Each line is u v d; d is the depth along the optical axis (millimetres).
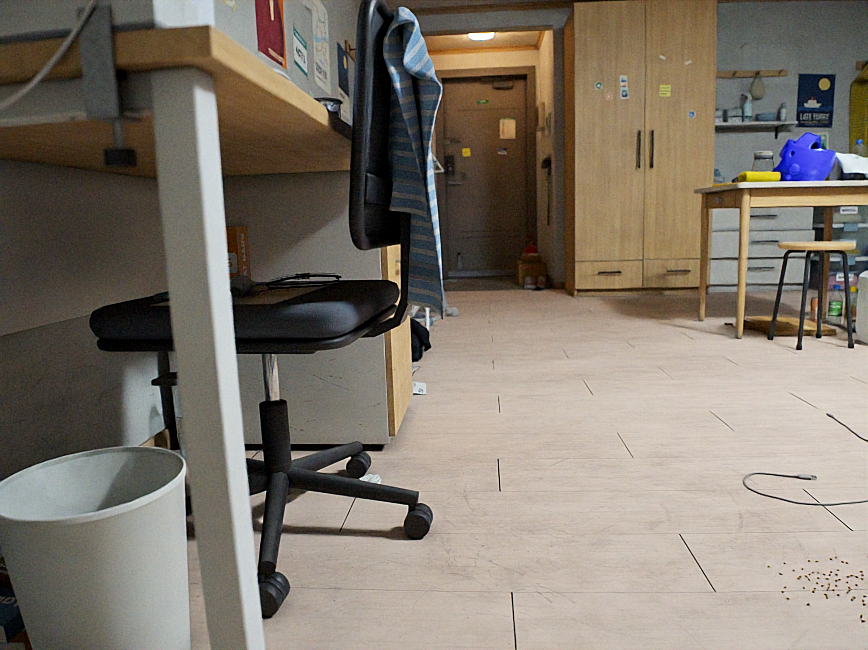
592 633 835
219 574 555
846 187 2668
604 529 1123
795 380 2077
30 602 673
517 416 1805
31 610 677
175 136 490
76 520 646
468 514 1204
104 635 687
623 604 897
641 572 978
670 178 4339
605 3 4176
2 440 1040
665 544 1061
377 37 859
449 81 6160
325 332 875
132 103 493
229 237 1085
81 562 660
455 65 6022
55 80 496
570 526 1140
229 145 945
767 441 1525
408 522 1111
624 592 927
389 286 1181
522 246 6380
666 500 1229
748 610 866
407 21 836
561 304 4180
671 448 1508
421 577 990
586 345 2790
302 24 2909
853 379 2058
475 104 6178
